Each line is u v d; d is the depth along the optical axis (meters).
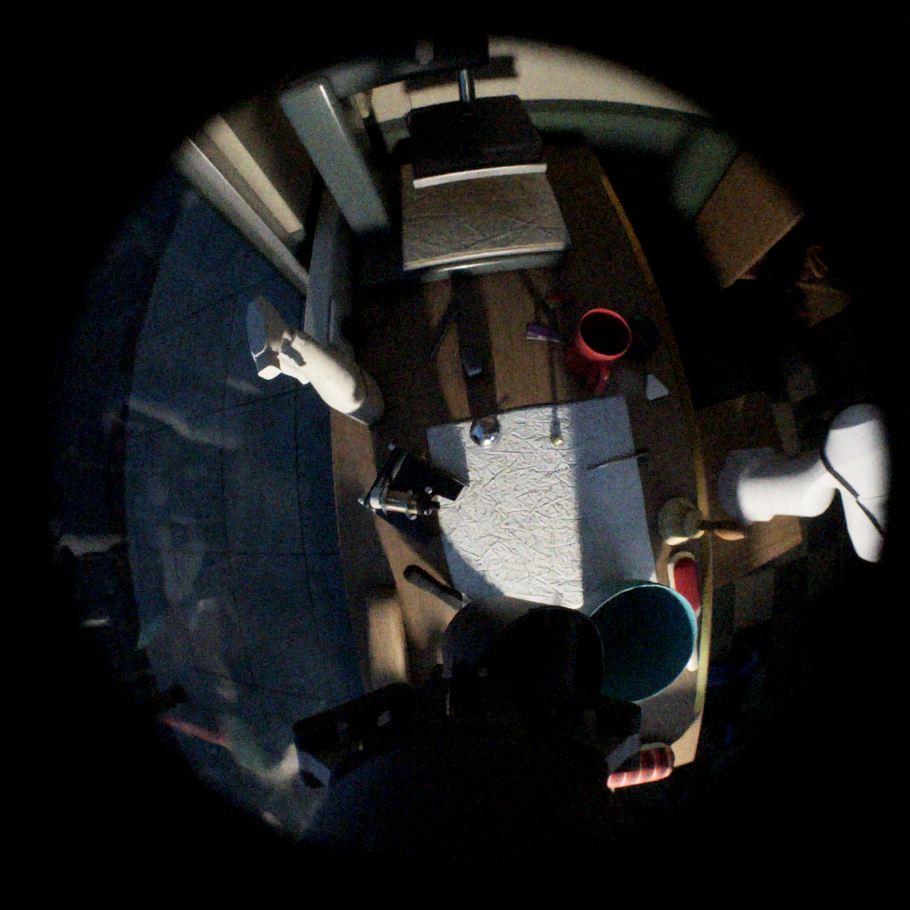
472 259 0.486
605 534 0.455
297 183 0.427
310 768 0.069
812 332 1.105
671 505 0.437
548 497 0.472
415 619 0.475
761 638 1.120
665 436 0.459
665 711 0.404
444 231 0.458
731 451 0.573
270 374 0.245
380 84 0.220
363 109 0.299
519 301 0.509
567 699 0.097
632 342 0.446
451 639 0.212
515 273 0.516
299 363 0.308
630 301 0.487
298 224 0.456
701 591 0.424
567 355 0.470
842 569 0.990
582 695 0.098
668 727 0.398
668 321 0.475
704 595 0.421
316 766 0.068
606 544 0.454
